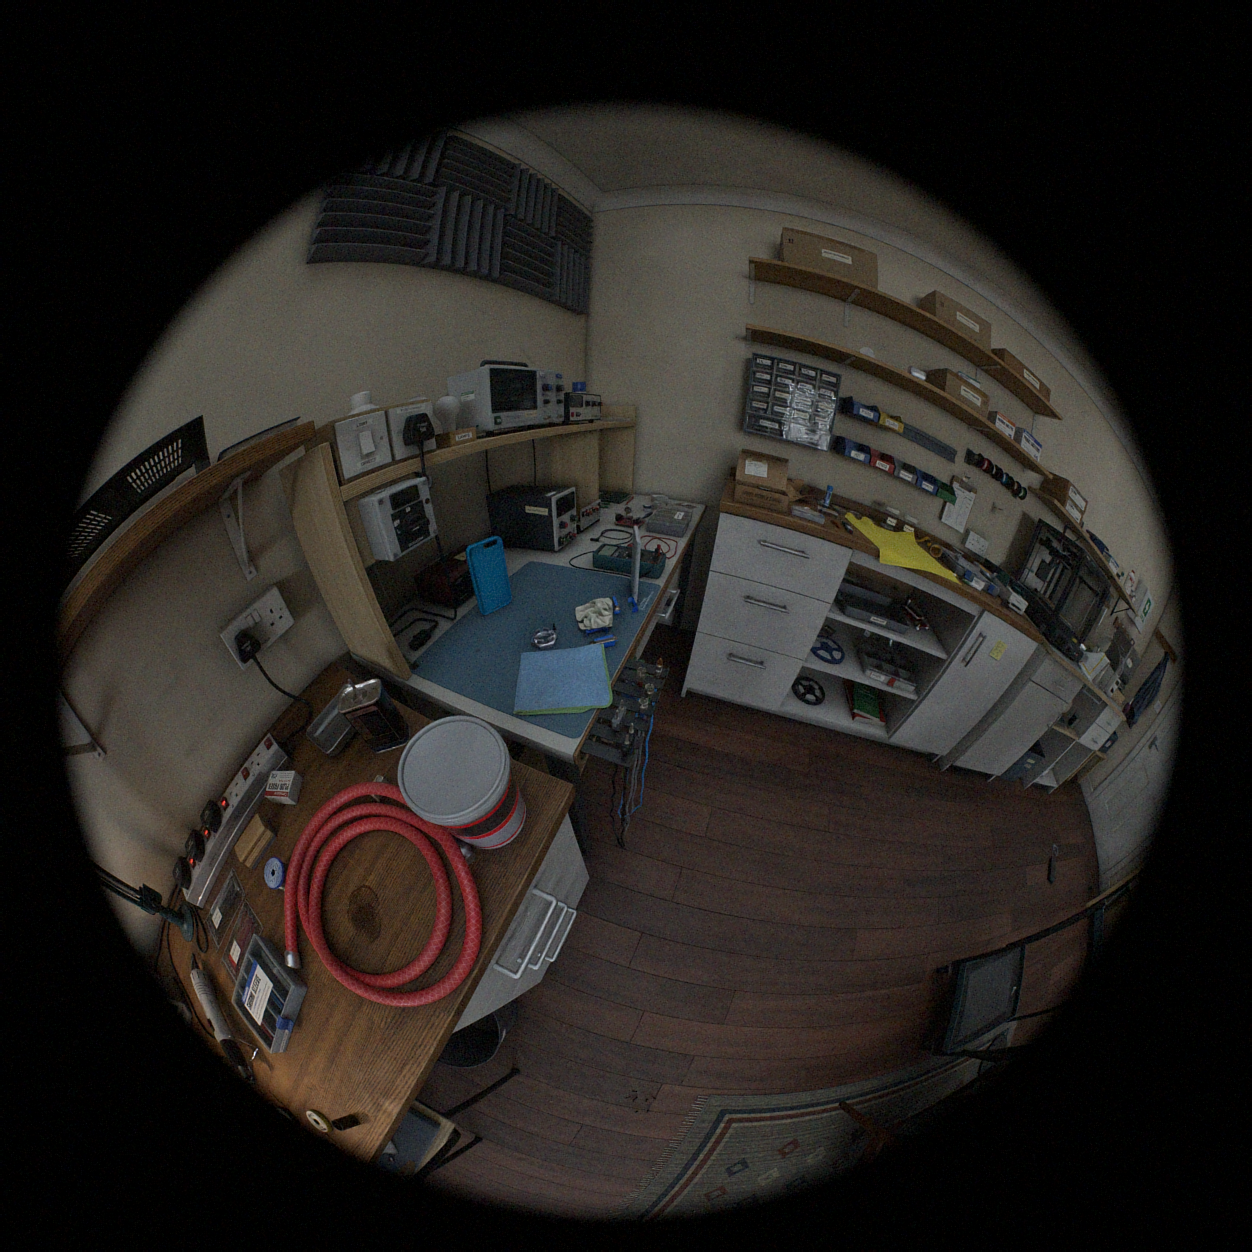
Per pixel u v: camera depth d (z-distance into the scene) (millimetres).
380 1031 121
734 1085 322
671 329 871
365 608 418
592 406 836
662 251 584
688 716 1413
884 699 1292
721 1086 327
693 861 951
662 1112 264
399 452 357
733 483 1109
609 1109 279
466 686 521
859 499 1069
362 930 217
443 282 339
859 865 862
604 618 621
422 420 347
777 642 1107
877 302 393
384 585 657
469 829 266
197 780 213
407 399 493
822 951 650
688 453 1248
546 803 384
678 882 897
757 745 1299
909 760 1181
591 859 954
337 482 284
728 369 930
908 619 1009
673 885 890
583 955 711
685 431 1183
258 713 376
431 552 775
